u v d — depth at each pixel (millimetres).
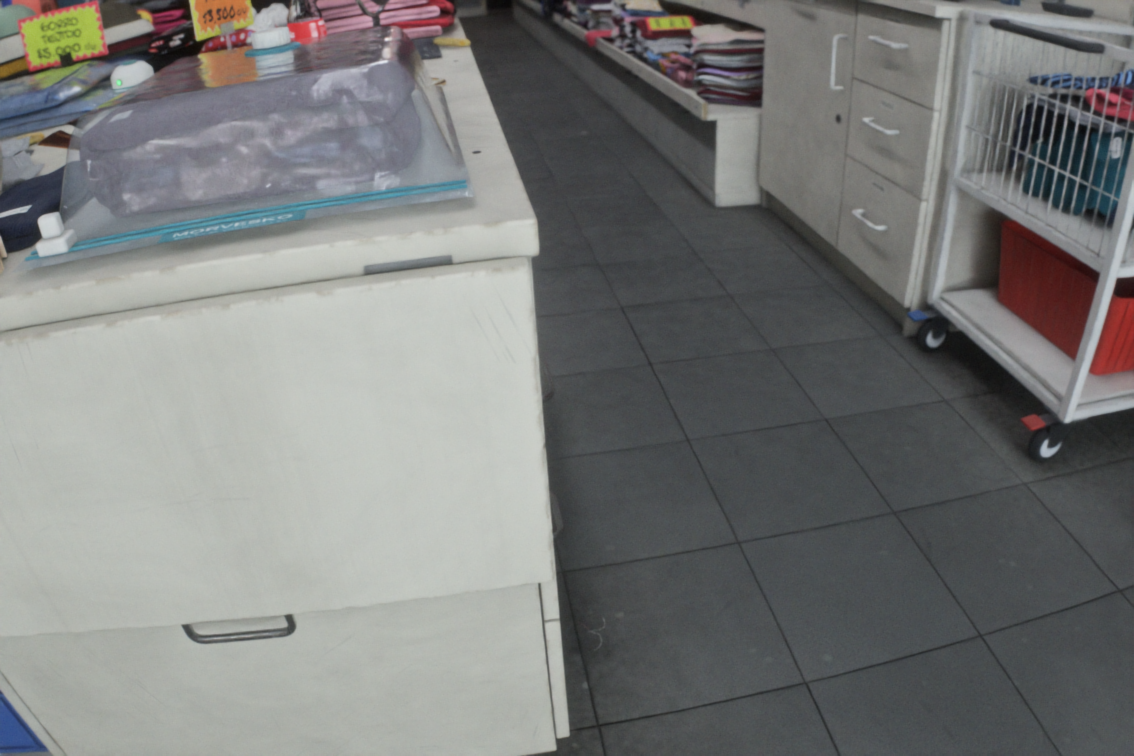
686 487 1414
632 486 1424
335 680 762
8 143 935
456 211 542
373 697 786
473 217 529
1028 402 1585
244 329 499
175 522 572
